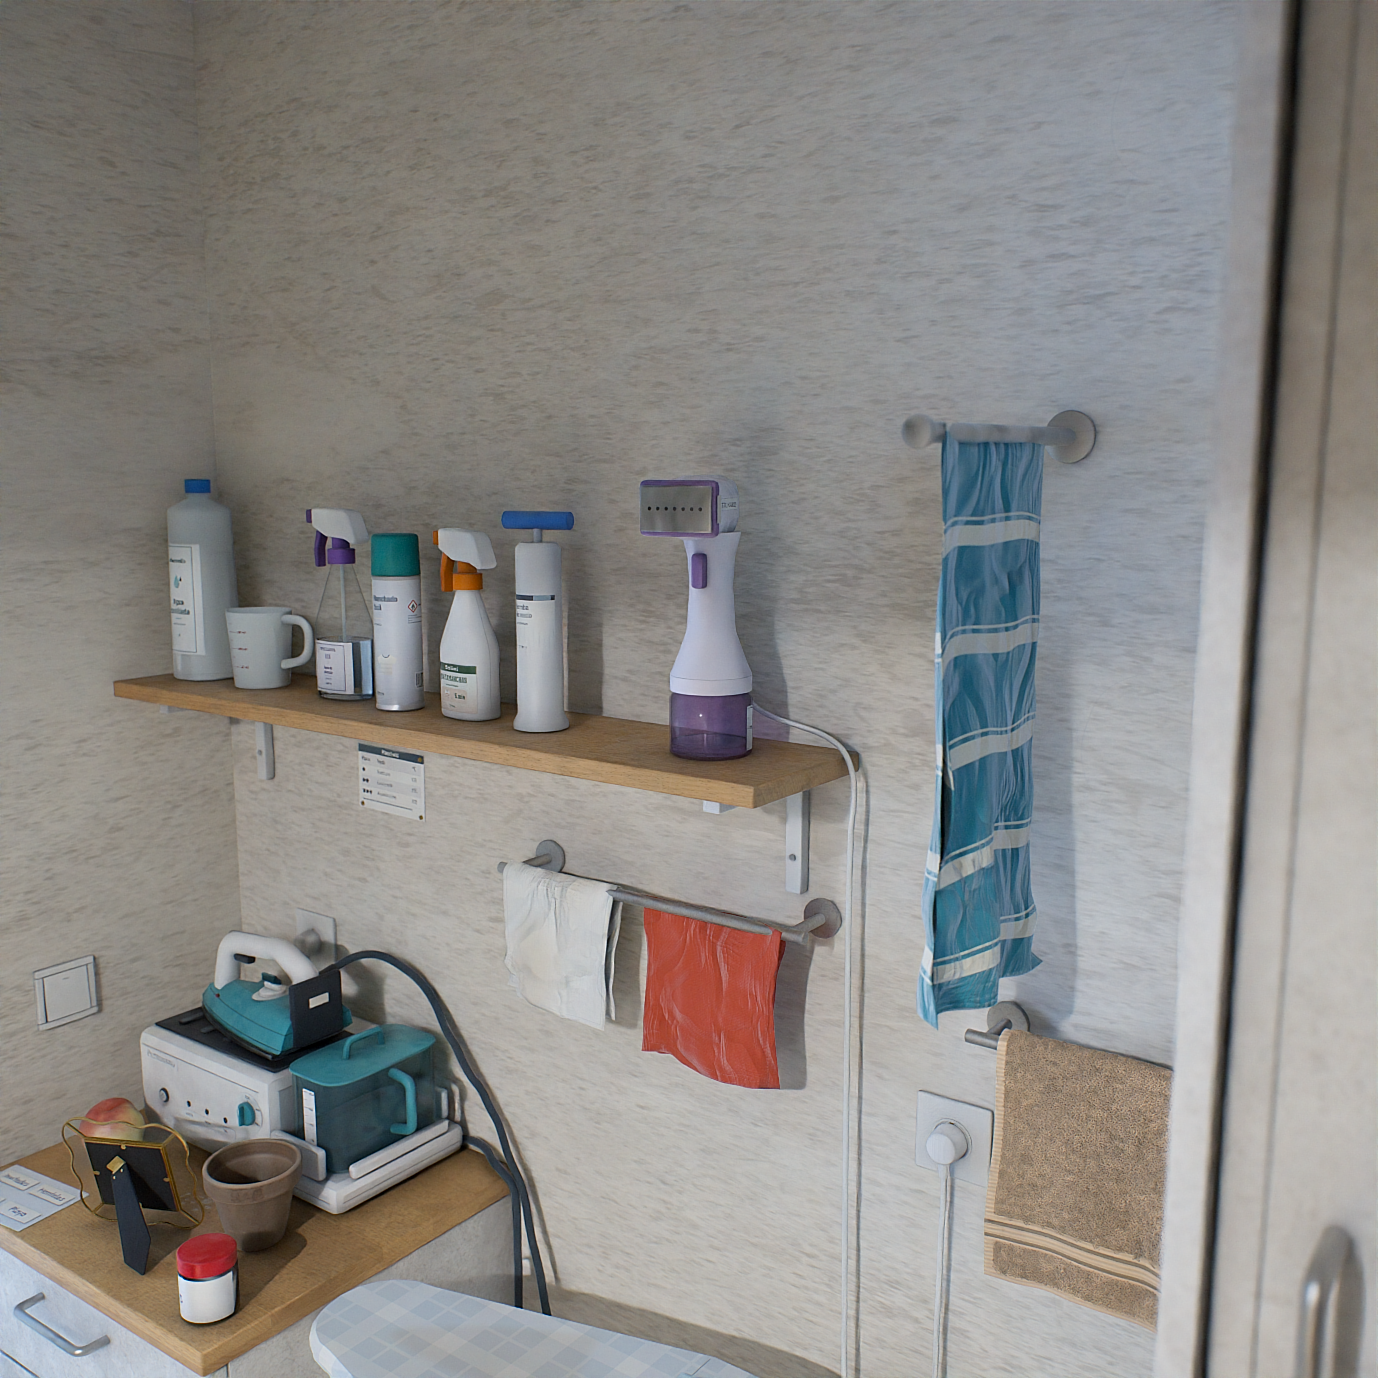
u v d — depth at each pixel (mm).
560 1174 1796
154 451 1941
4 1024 1848
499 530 1707
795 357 1428
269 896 2088
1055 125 1239
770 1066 1474
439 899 1863
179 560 1873
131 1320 1532
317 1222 1705
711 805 1356
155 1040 1894
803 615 1464
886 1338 1526
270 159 1865
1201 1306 685
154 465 1944
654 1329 1734
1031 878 1351
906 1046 1461
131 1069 2010
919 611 1384
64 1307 1652
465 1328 1497
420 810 1859
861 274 1372
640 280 1531
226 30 1883
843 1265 1500
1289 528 620
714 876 1582
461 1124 1898
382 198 1750
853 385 1393
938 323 1331
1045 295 1265
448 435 1737
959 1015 1418
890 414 1373
